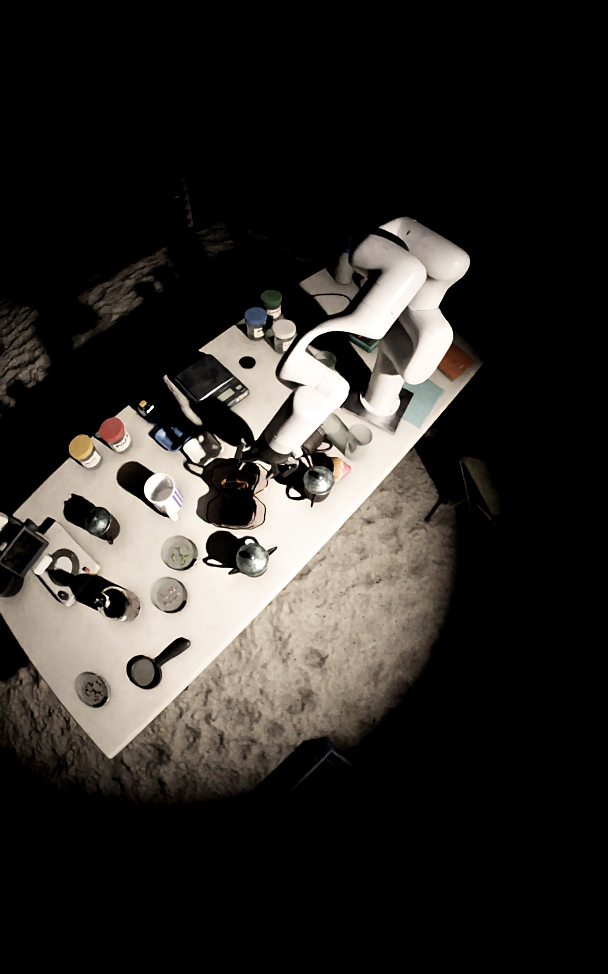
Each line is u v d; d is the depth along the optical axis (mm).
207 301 2302
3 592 802
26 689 1369
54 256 2488
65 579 876
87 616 883
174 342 2154
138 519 994
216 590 942
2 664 1394
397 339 883
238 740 1406
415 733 1457
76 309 2250
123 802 1229
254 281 2399
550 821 1257
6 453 1811
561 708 1502
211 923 1005
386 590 1700
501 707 1508
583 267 3003
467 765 1398
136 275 2396
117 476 1036
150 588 928
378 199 3017
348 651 1588
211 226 2668
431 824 1280
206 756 1365
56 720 1337
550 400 2207
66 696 794
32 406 1936
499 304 2525
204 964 858
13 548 680
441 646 1614
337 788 1316
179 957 853
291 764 1380
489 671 1575
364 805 1191
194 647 883
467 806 1315
